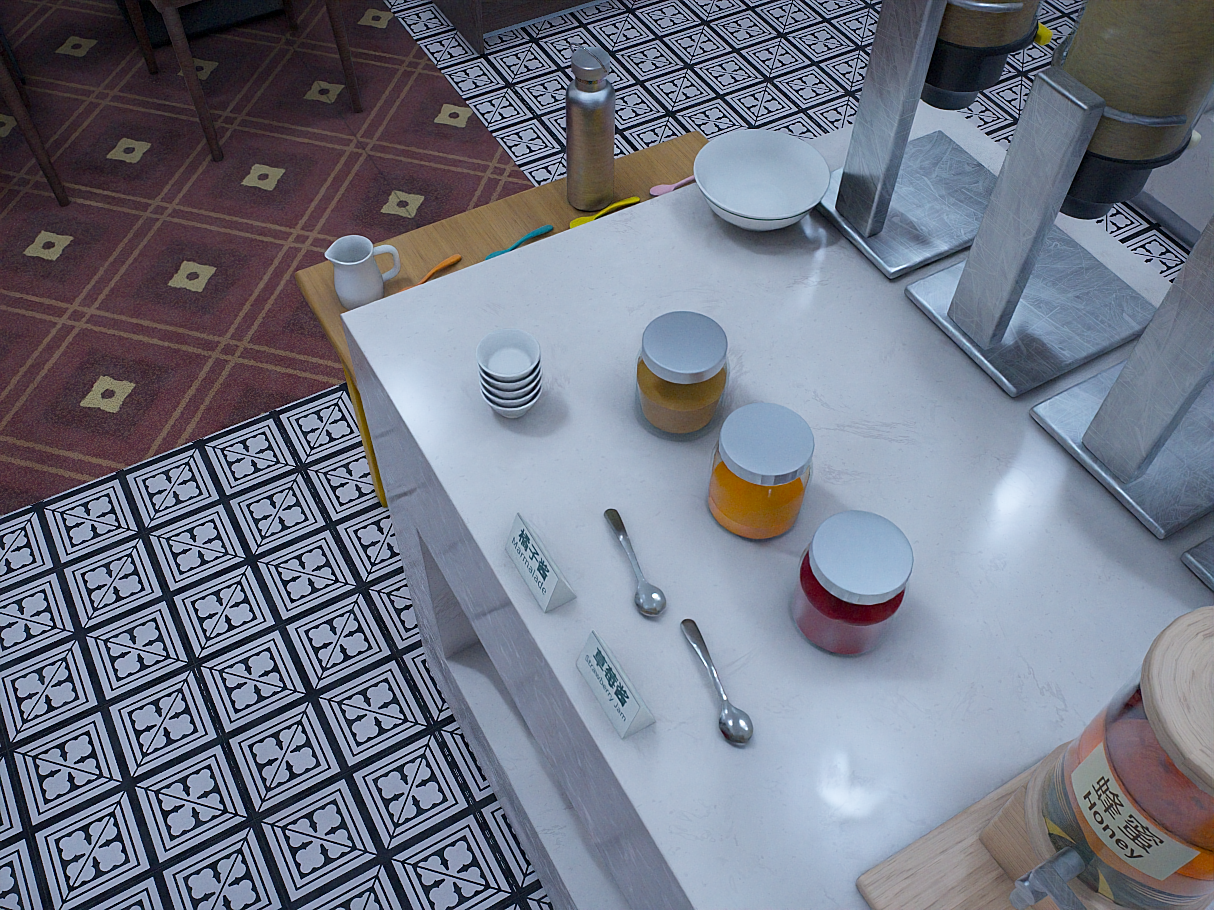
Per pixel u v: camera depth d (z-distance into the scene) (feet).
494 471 3.373
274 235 8.245
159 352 7.521
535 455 3.412
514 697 3.724
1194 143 3.301
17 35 9.753
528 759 4.799
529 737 4.859
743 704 2.922
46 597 6.367
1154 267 8.171
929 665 2.999
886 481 3.371
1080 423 3.453
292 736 5.880
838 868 2.669
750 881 2.648
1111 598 3.134
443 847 5.539
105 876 5.433
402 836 5.569
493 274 3.893
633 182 5.832
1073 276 3.853
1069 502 3.334
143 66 9.506
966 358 3.683
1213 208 7.891
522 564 3.128
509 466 3.385
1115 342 3.670
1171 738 1.803
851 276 3.913
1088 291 3.808
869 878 2.611
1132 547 3.239
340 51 8.742
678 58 9.701
